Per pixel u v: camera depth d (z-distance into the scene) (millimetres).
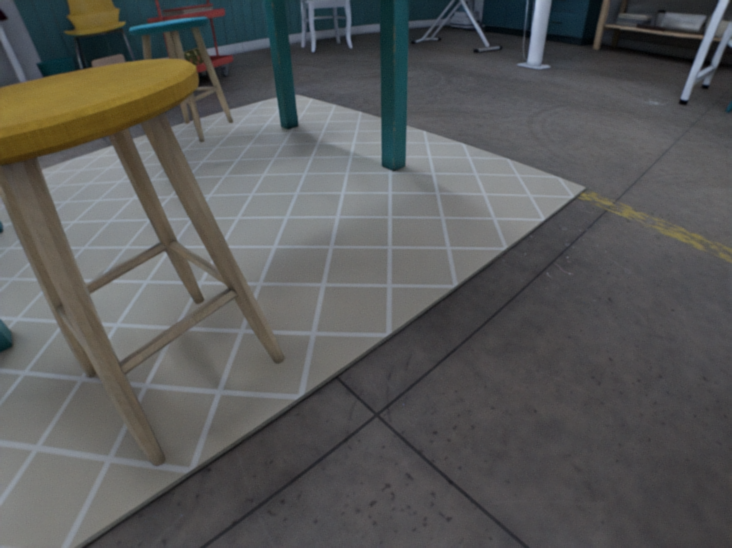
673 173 1292
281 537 461
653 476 492
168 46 1549
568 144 1494
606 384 622
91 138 305
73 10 2545
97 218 1121
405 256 916
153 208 609
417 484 514
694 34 3335
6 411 593
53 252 357
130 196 1227
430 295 809
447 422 588
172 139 426
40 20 2576
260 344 717
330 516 483
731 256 891
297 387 642
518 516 470
